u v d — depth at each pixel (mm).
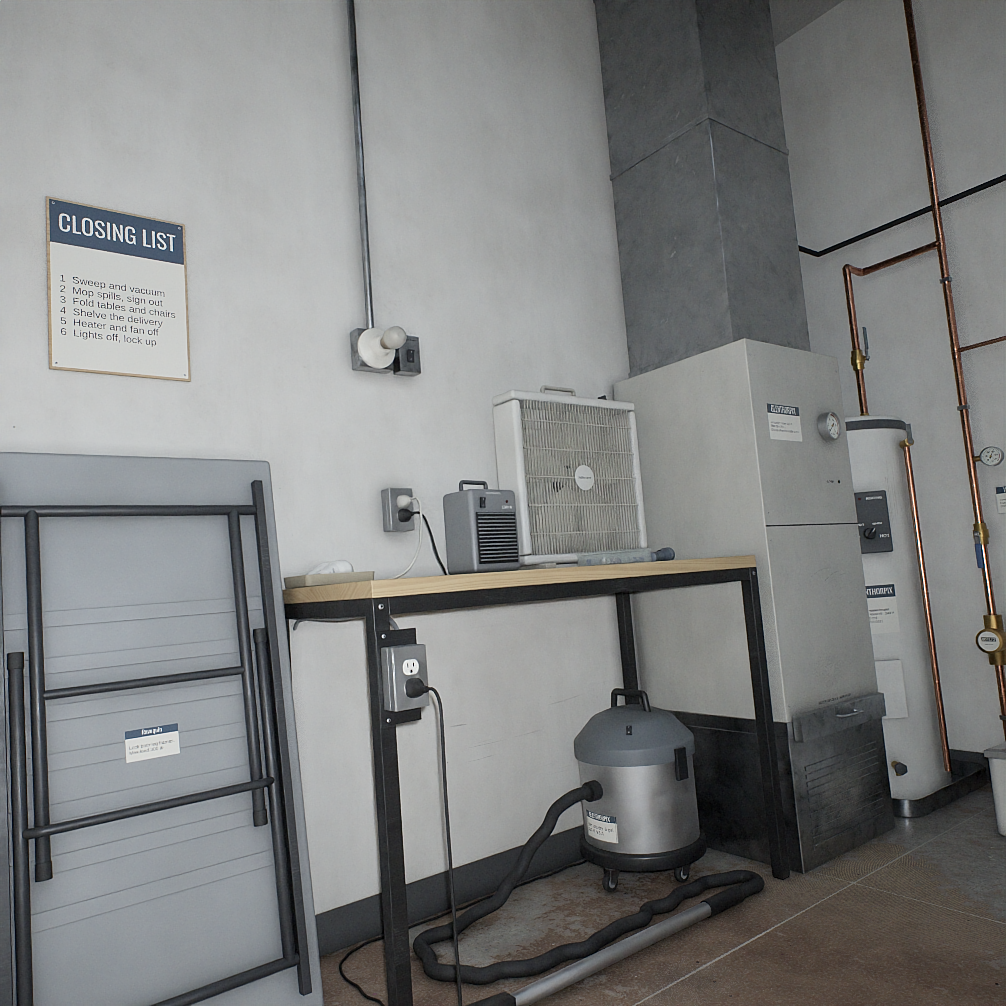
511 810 2316
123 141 1886
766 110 2724
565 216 2772
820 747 2320
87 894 1450
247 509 1797
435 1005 1655
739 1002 1577
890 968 1662
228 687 1692
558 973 1671
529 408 2446
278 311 2072
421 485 2270
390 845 1477
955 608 3035
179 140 1969
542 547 2291
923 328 3130
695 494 2498
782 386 2441
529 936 1943
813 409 2532
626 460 2601
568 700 2500
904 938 1786
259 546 1799
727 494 2400
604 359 2799
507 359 2527
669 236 2635
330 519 2086
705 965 1734
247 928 1593
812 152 3514
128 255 1854
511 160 2648
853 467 2845
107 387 1795
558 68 2847
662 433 2607
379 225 2297
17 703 1440
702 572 2124
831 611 2447
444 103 2504
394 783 1498
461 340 2424
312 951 1655
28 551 1519
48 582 1545
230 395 1965
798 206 3570
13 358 1689
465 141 2536
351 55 2281
